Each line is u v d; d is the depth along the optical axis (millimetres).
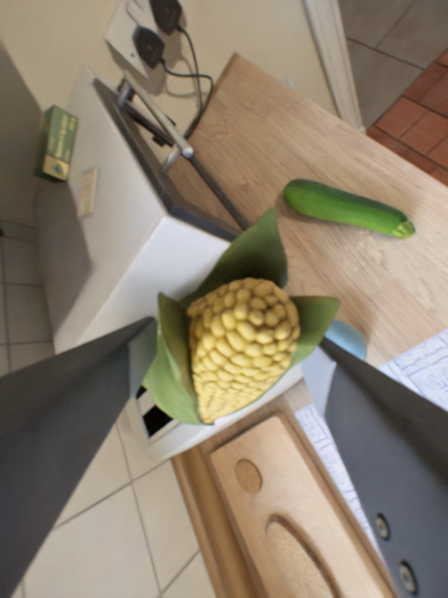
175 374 68
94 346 63
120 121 314
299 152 428
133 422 349
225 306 70
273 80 476
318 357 79
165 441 303
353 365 65
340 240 373
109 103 341
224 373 71
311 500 346
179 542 405
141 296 311
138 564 355
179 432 289
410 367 307
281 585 362
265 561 380
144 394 337
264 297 69
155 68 509
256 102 498
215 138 563
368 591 297
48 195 471
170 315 67
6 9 371
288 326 67
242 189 501
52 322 396
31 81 440
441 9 1050
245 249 78
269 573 375
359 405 55
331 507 331
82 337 322
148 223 246
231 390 76
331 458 354
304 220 412
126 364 70
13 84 433
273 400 418
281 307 68
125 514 382
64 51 431
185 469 462
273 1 517
